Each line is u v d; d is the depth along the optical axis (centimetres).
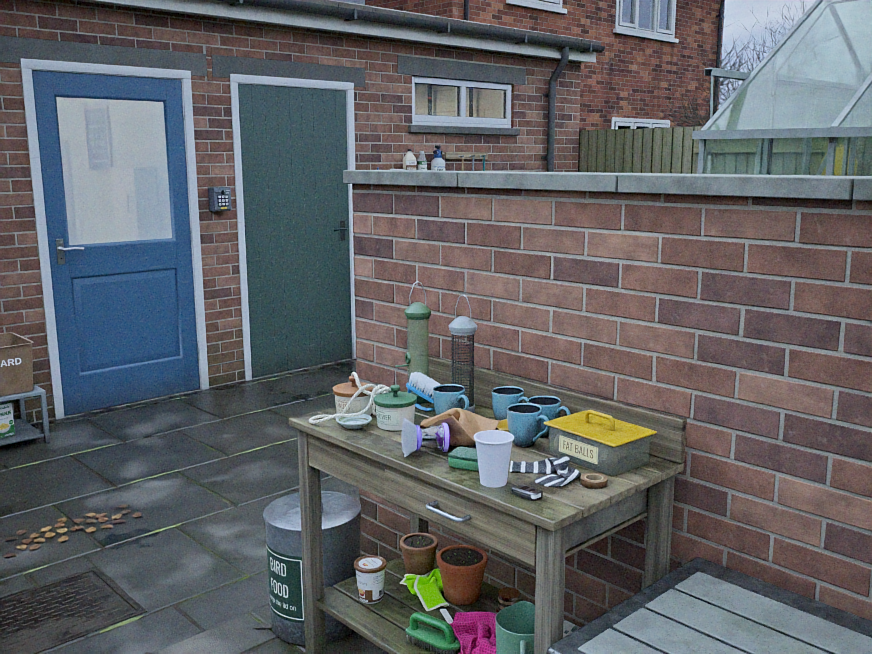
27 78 469.9
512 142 751.1
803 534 190.4
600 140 798.1
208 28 540.2
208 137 550.9
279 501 284.1
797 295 183.8
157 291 542.4
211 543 343.9
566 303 230.7
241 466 429.7
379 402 225.8
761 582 190.1
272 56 574.5
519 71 743.8
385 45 638.9
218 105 552.8
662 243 206.3
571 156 810.8
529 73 753.4
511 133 743.2
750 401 195.6
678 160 741.3
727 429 200.9
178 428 490.6
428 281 270.4
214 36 543.7
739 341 195.3
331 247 631.5
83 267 507.6
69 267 501.9
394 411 225.2
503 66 729.2
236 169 566.4
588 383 229.0
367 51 628.4
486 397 247.0
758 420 194.4
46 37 475.0
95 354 520.5
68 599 300.1
